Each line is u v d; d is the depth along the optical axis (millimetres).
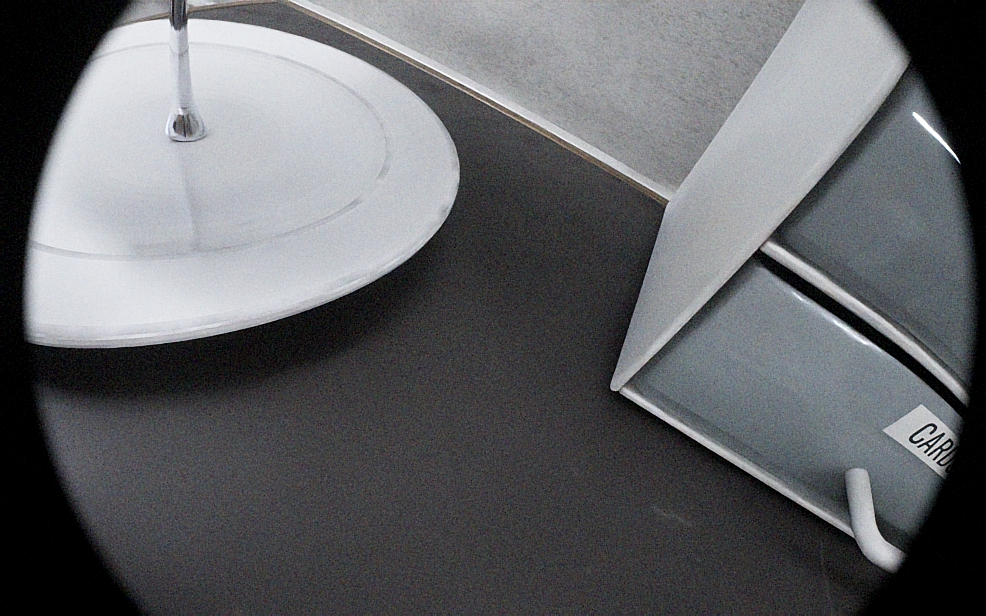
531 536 126
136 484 96
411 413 140
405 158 209
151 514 94
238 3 343
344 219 163
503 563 118
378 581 104
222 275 124
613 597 121
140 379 114
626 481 151
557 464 146
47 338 89
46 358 104
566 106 363
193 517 97
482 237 222
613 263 249
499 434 146
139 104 186
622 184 336
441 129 237
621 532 136
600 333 202
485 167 275
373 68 267
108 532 86
